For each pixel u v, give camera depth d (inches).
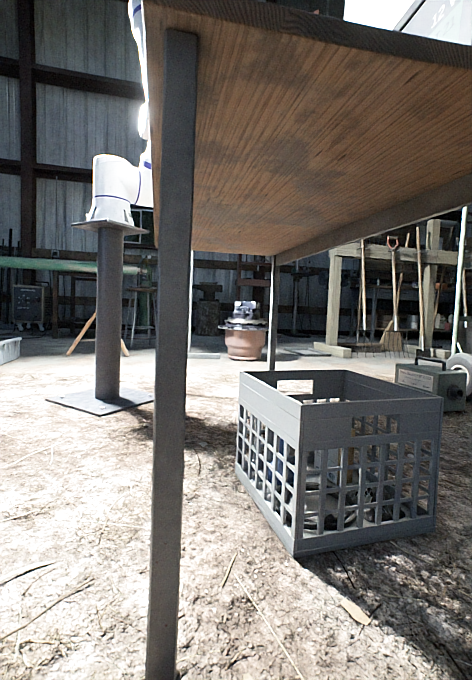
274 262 74.07
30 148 206.36
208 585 22.30
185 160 14.97
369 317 243.63
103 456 40.20
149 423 52.01
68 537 26.28
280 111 20.23
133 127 224.50
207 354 117.82
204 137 23.71
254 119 21.19
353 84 17.63
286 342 188.92
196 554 25.00
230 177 30.85
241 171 29.39
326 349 147.58
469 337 151.29
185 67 14.73
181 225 15.11
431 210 31.72
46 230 217.92
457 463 42.47
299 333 240.47
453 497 34.50
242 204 38.81
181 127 14.85
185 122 14.87
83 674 17.01
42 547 25.17
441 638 19.70
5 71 208.31
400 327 240.79
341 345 153.22
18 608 20.36
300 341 198.47
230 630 19.36
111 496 31.98
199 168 29.10
